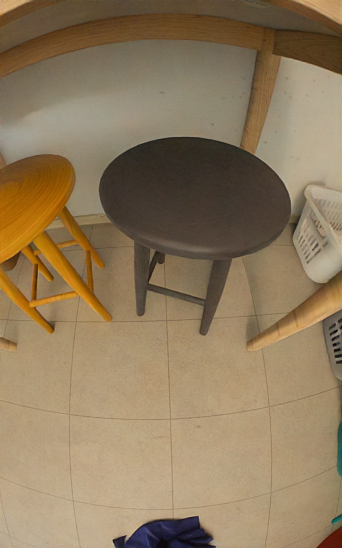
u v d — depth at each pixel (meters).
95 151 0.567
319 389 0.513
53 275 0.737
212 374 0.567
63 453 0.452
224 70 0.341
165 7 0.147
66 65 0.307
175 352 0.602
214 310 0.474
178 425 0.501
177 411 0.520
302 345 0.589
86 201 0.753
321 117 0.401
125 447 0.471
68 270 0.406
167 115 0.474
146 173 0.292
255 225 0.238
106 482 0.415
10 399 0.519
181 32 0.231
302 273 0.719
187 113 0.467
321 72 0.268
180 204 0.255
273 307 0.658
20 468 0.407
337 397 0.490
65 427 0.492
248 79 0.354
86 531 0.315
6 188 0.305
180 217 0.244
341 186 0.628
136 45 0.285
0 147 0.478
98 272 0.738
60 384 0.555
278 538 0.261
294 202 0.749
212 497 0.385
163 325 0.642
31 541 0.248
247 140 0.473
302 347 0.586
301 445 0.434
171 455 0.459
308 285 0.693
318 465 0.386
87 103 0.420
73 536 0.296
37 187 0.293
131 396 0.543
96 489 0.401
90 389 0.551
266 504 0.349
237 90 0.390
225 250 0.225
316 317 0.290
